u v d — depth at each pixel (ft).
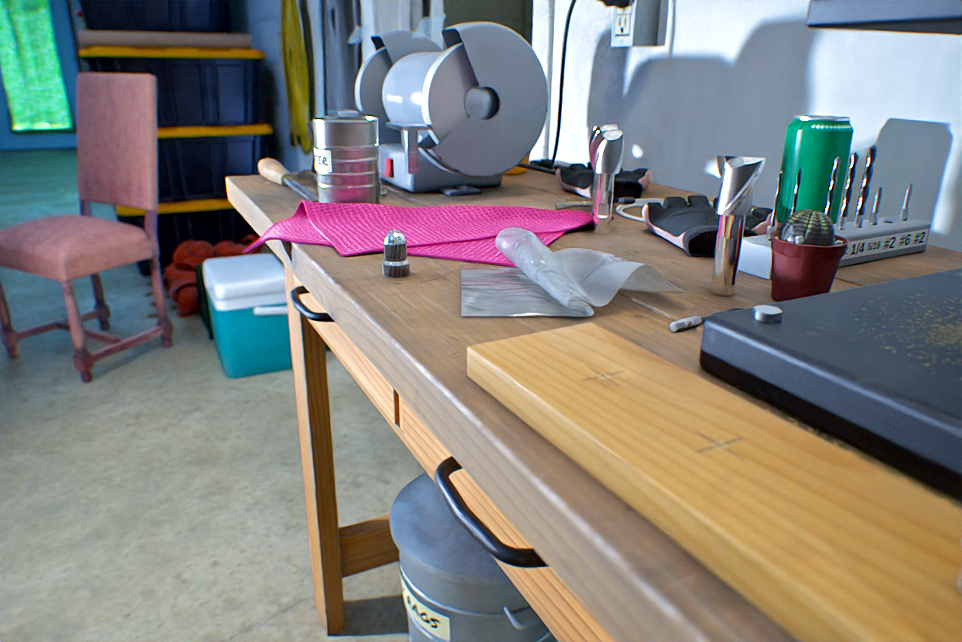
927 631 0.661
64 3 26.594
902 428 1.013
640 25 3.439
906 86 2.445
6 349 8.595
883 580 0.726
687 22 3.312
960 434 0.941
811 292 1.715
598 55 3.947
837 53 2.657
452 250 2.202
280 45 10.329
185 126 11.049
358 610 4.555
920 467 0.997
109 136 8.228
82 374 7.673
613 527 0.906
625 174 3.152
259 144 11.573
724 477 0.906
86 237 7.577
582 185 3.156
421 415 1.415
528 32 10.887
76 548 5.106
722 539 0.801
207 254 10.536
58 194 18.533
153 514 5.498
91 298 10.468
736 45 3.075
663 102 3.537
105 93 8.169
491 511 1.709
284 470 6.109
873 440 1.058
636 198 3.082
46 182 20.327
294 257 2.333
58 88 27.320
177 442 6.540
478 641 3.500
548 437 1.108
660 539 0.884
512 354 1.283
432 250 2.199
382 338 1.576
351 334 1.816
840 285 1.925
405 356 1.451
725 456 0.954
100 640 4.298
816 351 1.173
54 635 4.332
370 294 1.808
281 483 5.920
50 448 6.416
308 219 2.626
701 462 0.939
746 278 1.979
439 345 1.485
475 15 10.752
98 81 8.206
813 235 1.677
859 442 1.080
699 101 3.318
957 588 0.716
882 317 1.337
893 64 2.474
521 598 3.414
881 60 2.510
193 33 11.719
